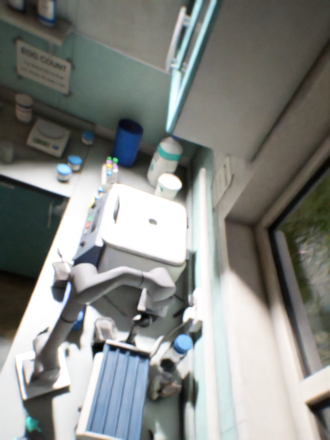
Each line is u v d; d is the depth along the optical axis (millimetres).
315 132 1071
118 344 1104
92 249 1269
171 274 1332
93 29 1711
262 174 1181
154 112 1952
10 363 1091
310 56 997
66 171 1684
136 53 1761
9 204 1787
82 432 976
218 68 1027
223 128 1148
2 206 1801
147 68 1802
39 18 1584
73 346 1187
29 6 1655
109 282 766
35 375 1048
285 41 975
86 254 1292
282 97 1072
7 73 1890
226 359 999
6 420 996
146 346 1276
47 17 1572
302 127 1062
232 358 969
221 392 980
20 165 1686
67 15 1685
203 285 1288
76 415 1056
